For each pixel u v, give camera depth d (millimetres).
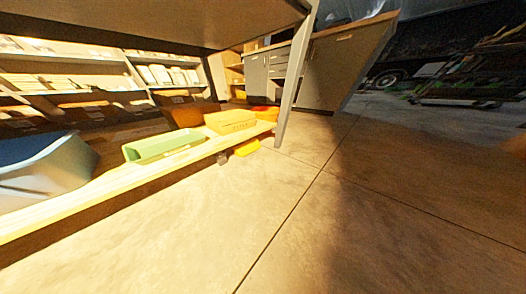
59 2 228
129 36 499
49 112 1054
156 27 336
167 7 253
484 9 2709
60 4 233
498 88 1545
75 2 229
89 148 354
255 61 1606
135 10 259
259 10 273
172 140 483
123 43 498
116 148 440
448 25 3036
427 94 1784
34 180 208
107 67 1321
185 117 594
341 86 1143
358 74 1017
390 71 4487
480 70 2113
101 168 333
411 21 3337
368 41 879
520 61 1869
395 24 861
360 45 916
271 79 1696
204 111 653
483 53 1515
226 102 2715
